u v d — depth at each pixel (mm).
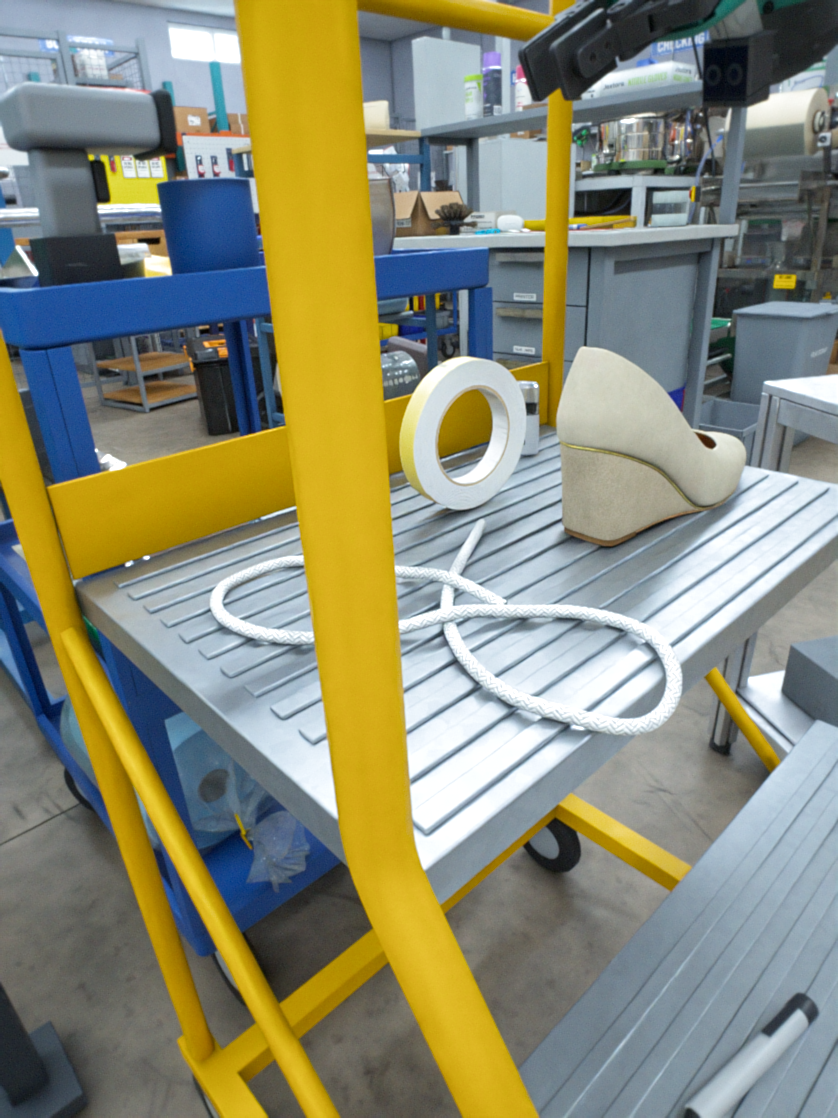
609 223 2036
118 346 4820
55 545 476
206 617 447
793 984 455
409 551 523
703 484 541
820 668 1150
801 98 2965
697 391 2347
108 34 6542
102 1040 903
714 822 1187
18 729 1504
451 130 2458
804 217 3332
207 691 375
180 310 567
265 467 579
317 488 172
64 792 1324
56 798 1311
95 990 966
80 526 490
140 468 507
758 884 526
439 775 310
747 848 556
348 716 201
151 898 618
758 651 1640
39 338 503
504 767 308
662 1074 409
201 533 556
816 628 1716
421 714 344
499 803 293
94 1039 904
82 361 5519
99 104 511
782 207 3499
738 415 2956
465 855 281
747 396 2970
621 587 451
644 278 2023
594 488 487
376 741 206
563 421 473
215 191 578
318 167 141
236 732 346
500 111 2395
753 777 1277
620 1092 401
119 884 1128
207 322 586
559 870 1088
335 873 1131
